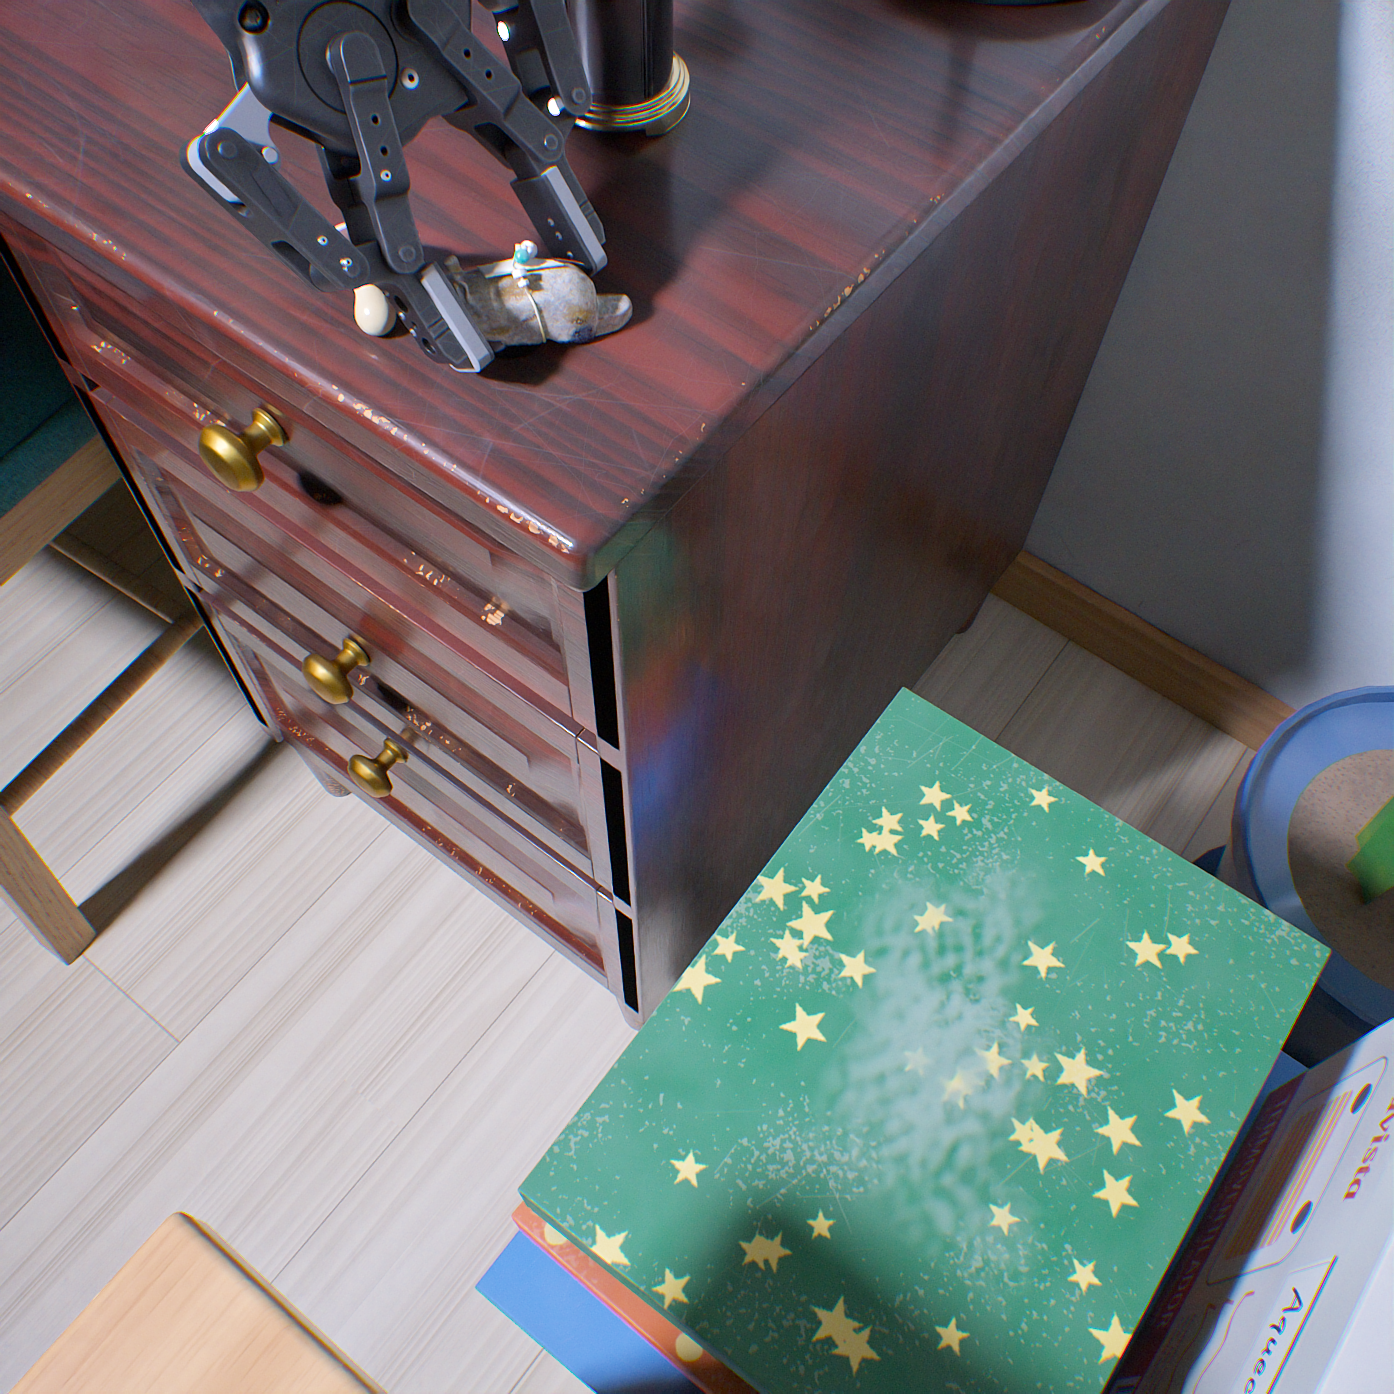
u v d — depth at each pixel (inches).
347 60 15.03
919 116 21.04
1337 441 37.85
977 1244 21.76
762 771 33.49
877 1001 23.77
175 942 44.66
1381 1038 25.39
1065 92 22.14
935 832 25.42
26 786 38.51
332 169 16.40
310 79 15.15
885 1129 22.66
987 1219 21.96
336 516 25.02
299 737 41.23
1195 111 33.51
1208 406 39.88
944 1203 22.08
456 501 17.81
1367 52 29.88
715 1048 23.31
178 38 21.77
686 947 37.83
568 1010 43.76
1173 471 42.59
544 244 19.44
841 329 19.70
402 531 23.42
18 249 25.36
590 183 20.12
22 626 50.77
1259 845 36.56
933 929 24.46
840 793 25.80
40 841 46.39
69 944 43.59
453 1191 40.88
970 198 21.17
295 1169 41.11
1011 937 24.40
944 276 23.78
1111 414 42.54
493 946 44.80
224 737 48.54
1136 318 39.26
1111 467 44.19
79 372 28.62
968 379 29.00
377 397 17.93
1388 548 39.36
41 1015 43.34
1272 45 31.12
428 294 16.72
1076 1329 21.14
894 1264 21.59
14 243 25.26
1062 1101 22.94
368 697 32.42
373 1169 41.16
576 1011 43.75
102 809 47.04
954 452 31.60
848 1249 21.70
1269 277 35.53
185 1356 13.20
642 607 20.63
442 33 15.65
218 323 18.73
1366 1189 21.08
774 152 20.54
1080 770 48.45
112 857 46.14
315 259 15.57
